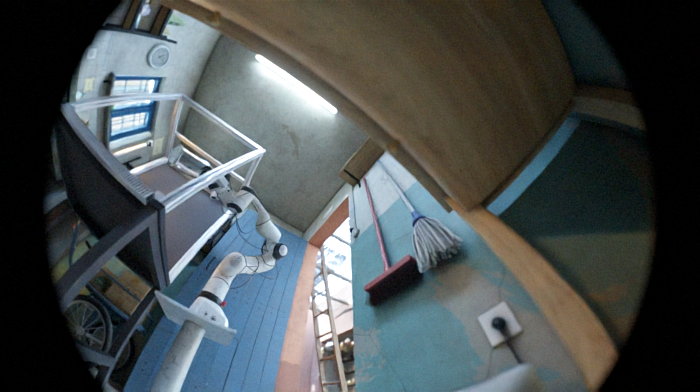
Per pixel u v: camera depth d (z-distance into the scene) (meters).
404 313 0.538
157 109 1.198
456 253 0.511
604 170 0.186
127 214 0.383
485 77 0.230
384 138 0.409
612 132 0.163
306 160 2.204
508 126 0.276
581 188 0.241
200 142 1.952
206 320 0.430
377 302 0.627
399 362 0.427
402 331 0.497
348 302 5.792
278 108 1.838
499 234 0.293
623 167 0.134
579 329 0.096
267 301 1.307
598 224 0.181
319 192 2.457
